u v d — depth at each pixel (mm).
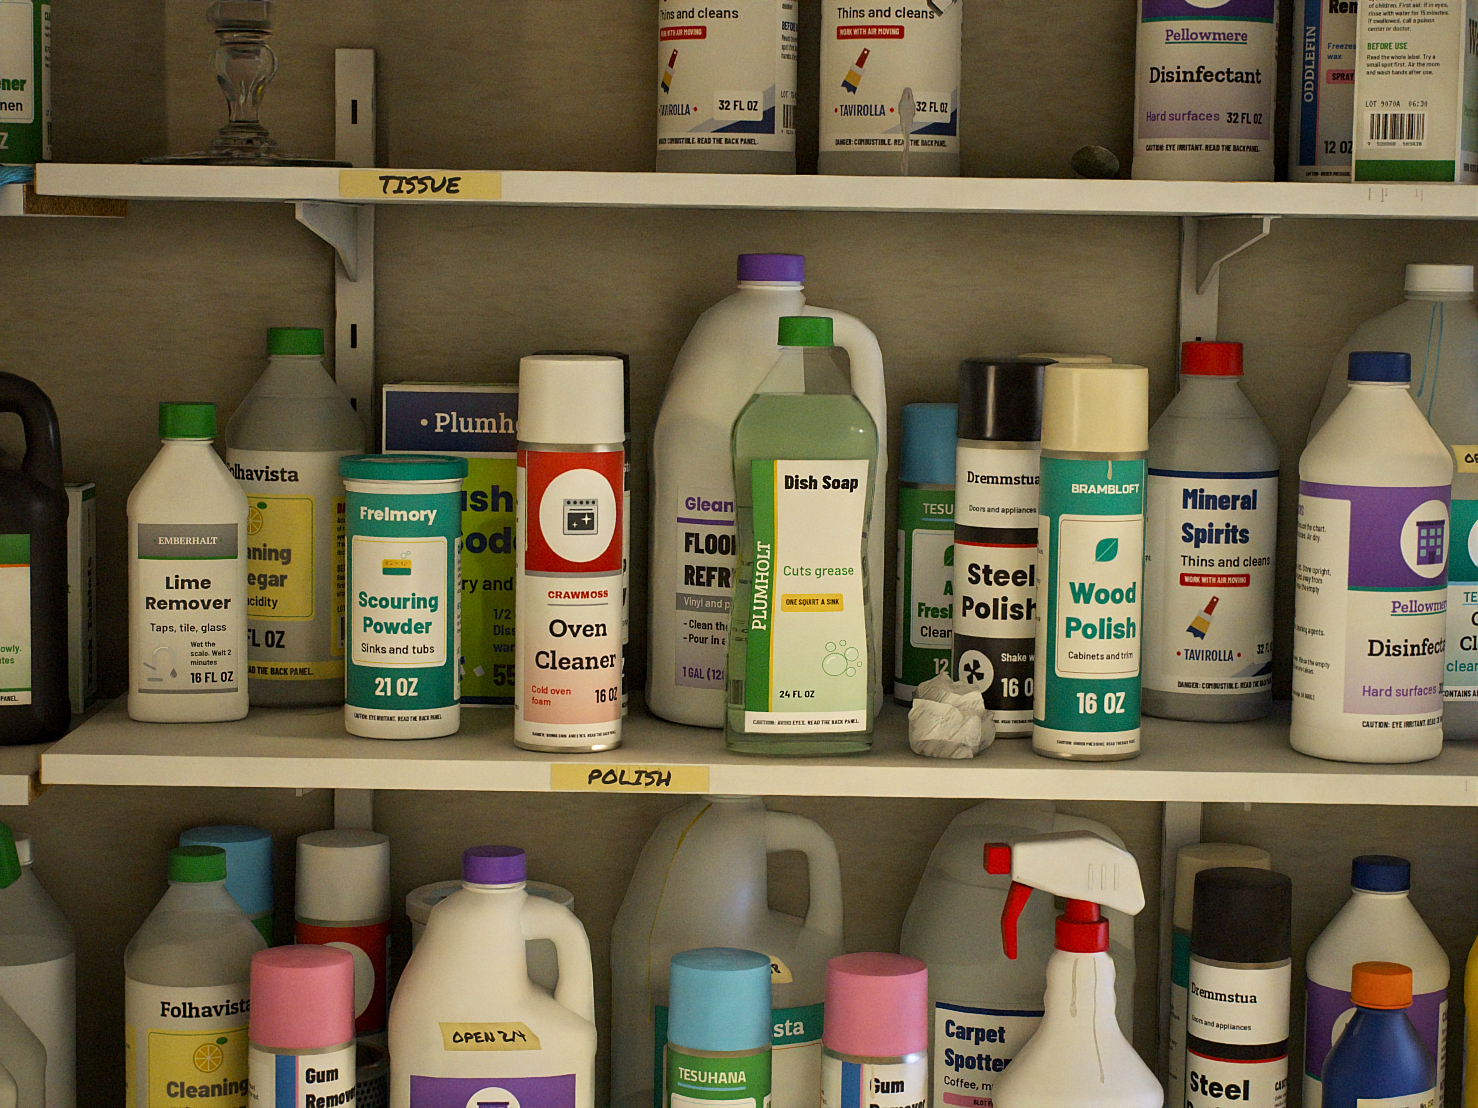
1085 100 2068
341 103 2056
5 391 1908
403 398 1987
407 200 1790
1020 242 2078
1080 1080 1854
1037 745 1855
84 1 2063
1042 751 1849
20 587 1893
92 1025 2135
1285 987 1964
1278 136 2070
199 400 2090
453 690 1890
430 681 1873
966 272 2080
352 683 1881
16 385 1910
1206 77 1946
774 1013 1943
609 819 2119
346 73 2054
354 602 1875
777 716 1824
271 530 1977
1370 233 2077
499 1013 1851
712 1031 1852
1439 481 1832
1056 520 1829
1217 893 1953
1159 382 2087
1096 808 2118
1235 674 1987
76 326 2085
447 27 2064
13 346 2087
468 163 2073
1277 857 2121
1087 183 1771
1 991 2016
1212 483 1972
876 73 1929
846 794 1808
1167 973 2116
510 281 2081
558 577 1824
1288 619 2104
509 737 1890
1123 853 1859
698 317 2084
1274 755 1867
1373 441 1826
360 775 1808
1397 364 1841
